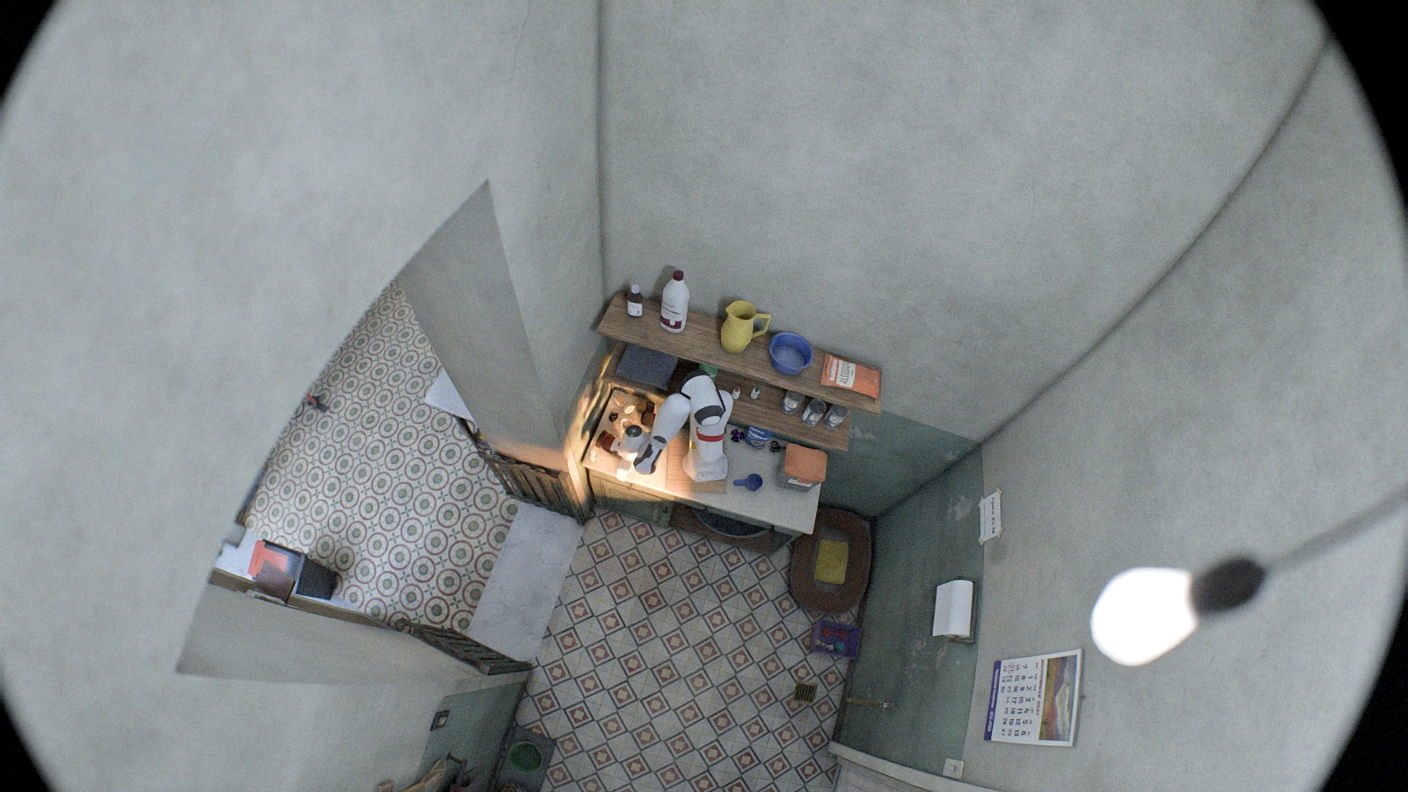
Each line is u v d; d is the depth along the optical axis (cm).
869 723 190.2
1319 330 33.4
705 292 167.3
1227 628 45.5
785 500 219.5
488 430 197.1
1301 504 34.7
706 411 159.1
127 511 23.8
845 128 101.6
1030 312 125.4
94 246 16.1
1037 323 127.6
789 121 104.9
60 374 14.9
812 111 100.6
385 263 61.0
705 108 108.1
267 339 42.4
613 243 159.0
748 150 115.6
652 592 260.6
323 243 47.2
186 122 21.4
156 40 13.3
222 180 28.7
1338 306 27.2
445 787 124.5
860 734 192.8
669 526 277.9
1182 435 77.3
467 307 119.9
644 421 231.1
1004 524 153.8
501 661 198.9
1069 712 82.7
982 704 122.1
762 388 199.3
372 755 76.7
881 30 77.3
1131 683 67.1
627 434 186.7
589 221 140.7
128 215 19.0
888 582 238.4
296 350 47.9
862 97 93.0
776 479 225.0
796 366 166.6
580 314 161.9
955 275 126.4
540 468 218.5
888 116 94.7
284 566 190.6
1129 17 46.0
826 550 274.7
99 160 13.6
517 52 69.9
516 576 255.9
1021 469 153.4
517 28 66.0
